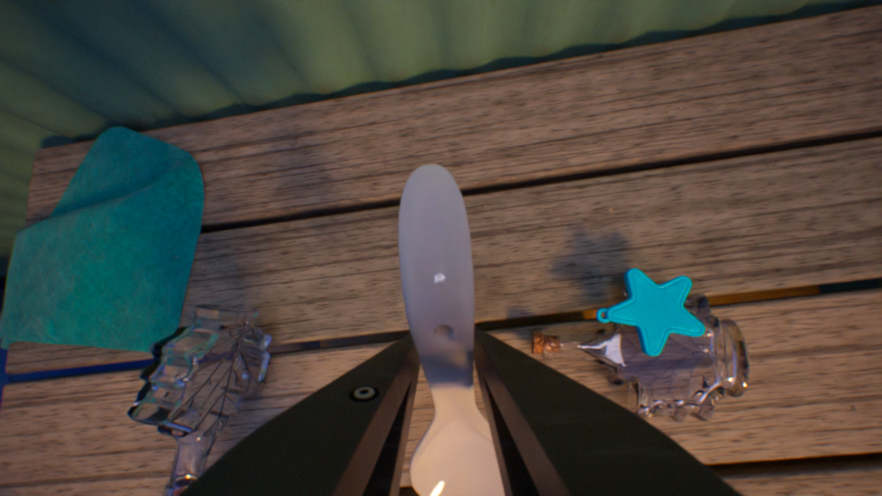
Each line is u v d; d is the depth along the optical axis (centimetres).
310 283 30.8
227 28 28.3
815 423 24.8
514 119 31.6
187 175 33.1
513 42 33.3
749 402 25.5
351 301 30.1
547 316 81.4
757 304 26.7
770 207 27.8
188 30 27.0
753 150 30.1
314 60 31.5
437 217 8.8
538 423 5.5
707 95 30.1
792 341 25.9
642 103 30.6
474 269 29.5
